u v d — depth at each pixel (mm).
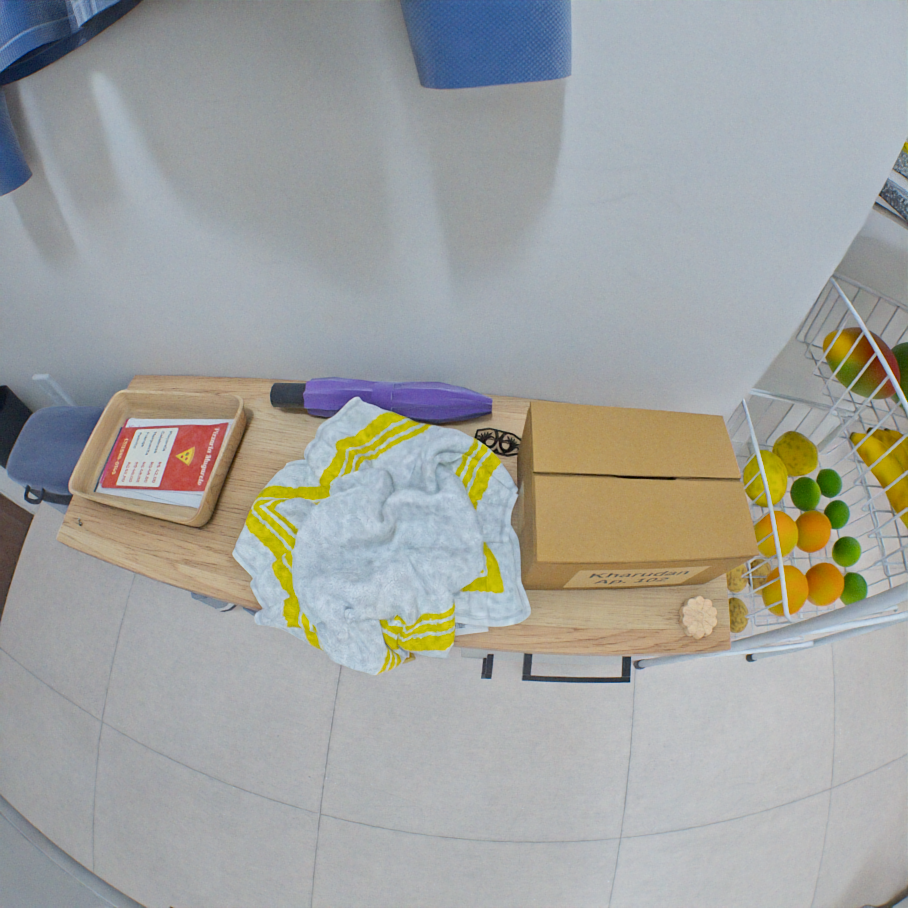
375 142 274
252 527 426
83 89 172
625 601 411
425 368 521
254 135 260
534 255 362
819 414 636
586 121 242
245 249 371
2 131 142
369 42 197
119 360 543
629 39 177
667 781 635
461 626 396
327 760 664
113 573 828
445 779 657
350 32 188
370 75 221
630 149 255
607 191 293
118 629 755
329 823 590
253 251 373
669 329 413
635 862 539
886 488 259
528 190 304
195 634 777
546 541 333
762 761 628
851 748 595
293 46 193
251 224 344
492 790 646
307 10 168
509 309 425
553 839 584
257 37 181
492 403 540
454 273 391
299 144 272
